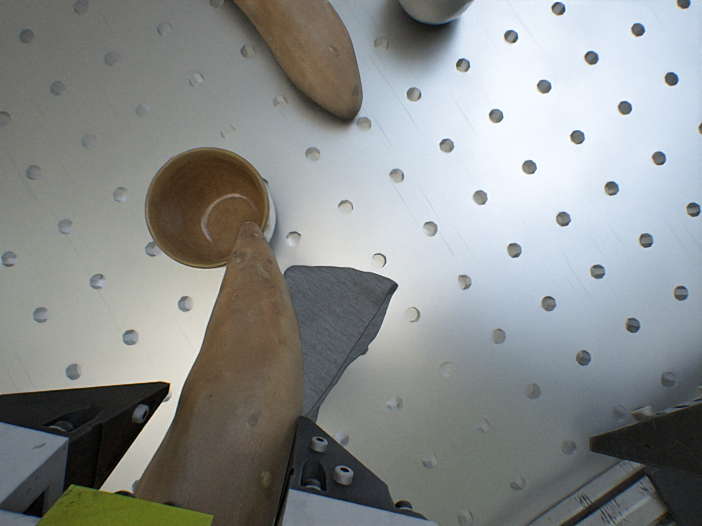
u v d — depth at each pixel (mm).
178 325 292
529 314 301
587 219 308
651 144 314
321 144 305
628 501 259
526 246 305
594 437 112
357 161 305
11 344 287
